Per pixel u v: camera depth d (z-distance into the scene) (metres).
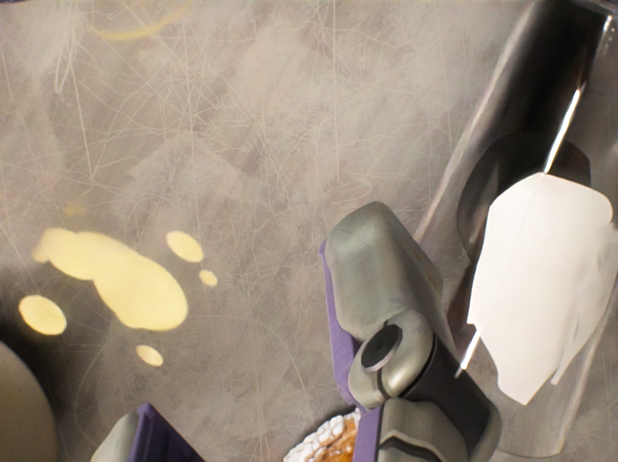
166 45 0.404
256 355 0.453
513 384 0.369
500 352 0.368
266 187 0.427
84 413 0.457
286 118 0.418
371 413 0.117
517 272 0.364
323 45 0.409
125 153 0.418
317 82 0.414
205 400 0.459
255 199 0.429
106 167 0.419
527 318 0.366
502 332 0.367
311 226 0.435
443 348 0.122
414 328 0.120
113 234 0.429
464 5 0.407
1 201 0.421
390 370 0.118
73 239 0.428
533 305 0.365
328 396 0.463
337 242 0.152
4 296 0.435
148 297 0.440
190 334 0.448
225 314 0.446
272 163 0.424
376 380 0.119
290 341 0.452
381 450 0.110
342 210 0.433
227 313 0.445
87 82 0.407
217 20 0.402
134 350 0.448
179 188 0.425
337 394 0.463
